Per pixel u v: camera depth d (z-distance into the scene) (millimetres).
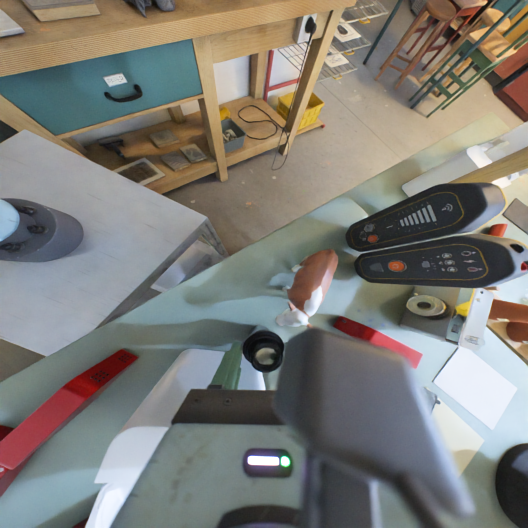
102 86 448
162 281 758
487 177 175
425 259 147
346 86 1521
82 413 162
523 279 347
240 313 202
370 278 214
